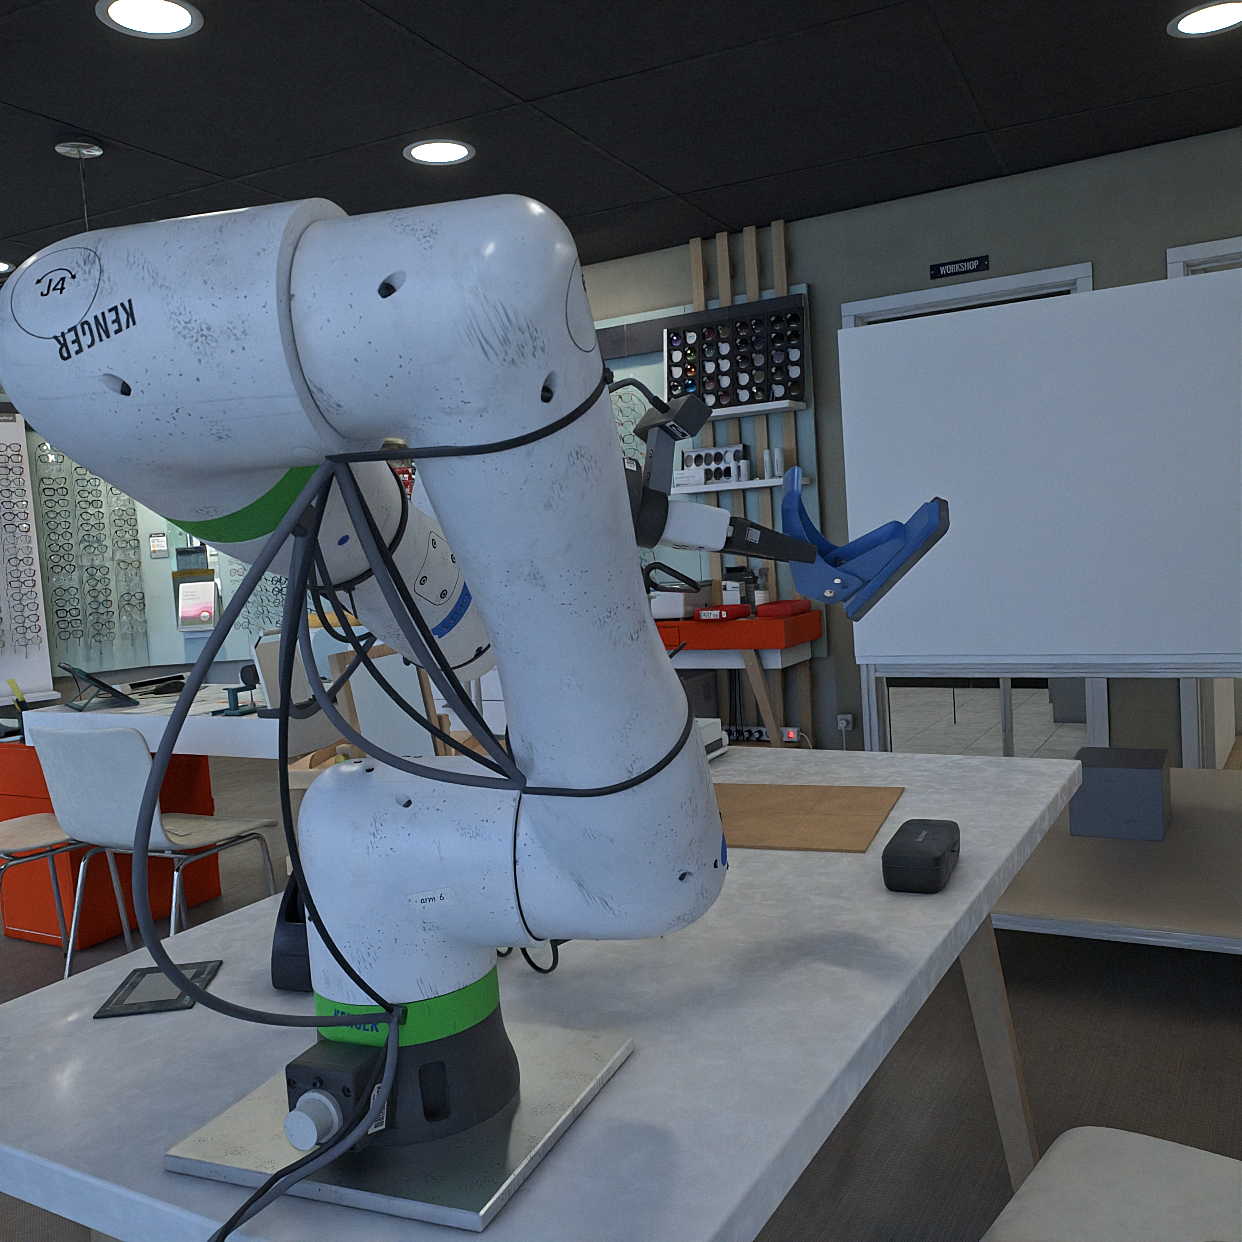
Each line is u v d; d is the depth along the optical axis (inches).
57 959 135.92
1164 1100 87.12
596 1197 28.51
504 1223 27.69
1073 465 97.67
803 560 42.35
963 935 46.94
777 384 197.42
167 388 20.24
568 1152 30.68
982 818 60.92
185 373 20.04
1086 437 96.94
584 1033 36.80
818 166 169.29
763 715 190.92
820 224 196.89
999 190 181.59
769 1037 36.72
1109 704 181.00
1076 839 125.55
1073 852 120.96
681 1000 40.07
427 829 30.29
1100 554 97.33
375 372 19.83
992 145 165.16
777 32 122.30
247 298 19.49
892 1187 78.27
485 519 21.74
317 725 120.91
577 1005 40.25
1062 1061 94.29
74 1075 37.43
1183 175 168.41
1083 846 122.83
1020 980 110.96
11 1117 34.83
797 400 195.03
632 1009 39.60
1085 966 113.23
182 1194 29.93
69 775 112.61
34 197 159.34
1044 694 276.74
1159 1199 46.01
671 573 173.99
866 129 154.89
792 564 43.64
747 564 207.81
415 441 21.26
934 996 108.65
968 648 103.60
